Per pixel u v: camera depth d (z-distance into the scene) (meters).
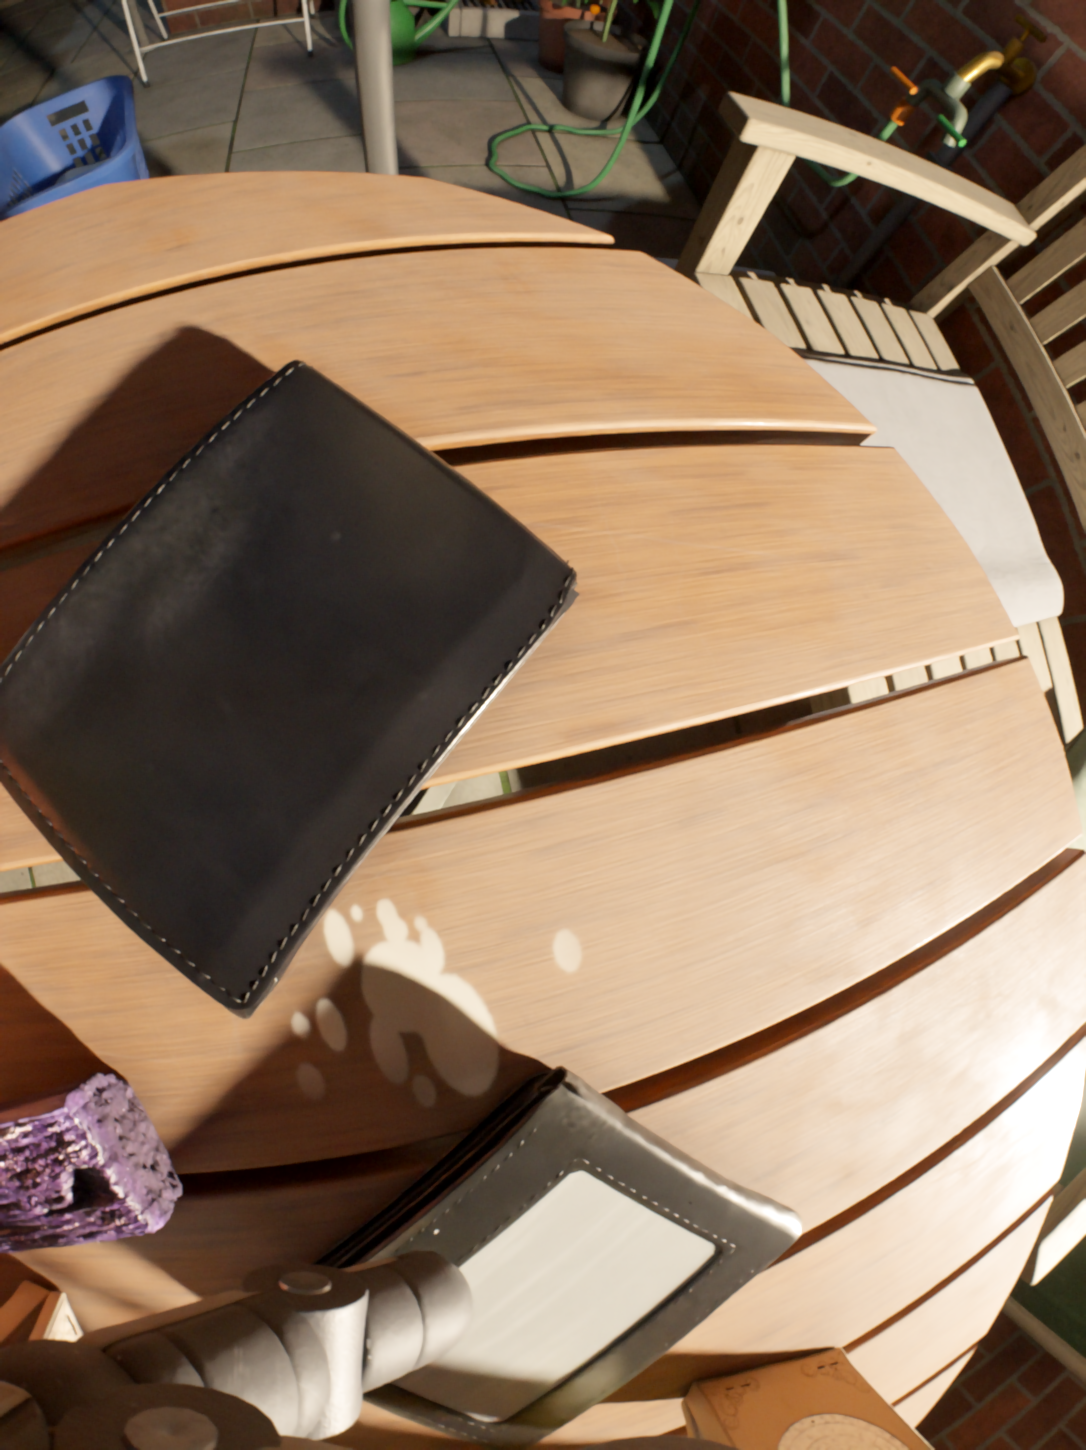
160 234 0.103
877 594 0.127
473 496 0.094
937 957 0.117
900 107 0.454
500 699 0.104
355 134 0.955
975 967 0.119
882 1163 0.106
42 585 0.088
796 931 0.110
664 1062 0.100
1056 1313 0.490
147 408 0.098
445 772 0.100
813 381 0.134
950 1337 0.102
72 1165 0.058
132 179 0.629
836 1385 0.079
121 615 0.079
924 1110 0.110
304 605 0.086
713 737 0.887
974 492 0.534
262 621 0.084
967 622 0.133
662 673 0.112
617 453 0.117
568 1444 0.077
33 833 0.082
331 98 0.964
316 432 0.090
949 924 0.119
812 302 0.533
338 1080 0.088
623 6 0.981
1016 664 0.136
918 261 0.644
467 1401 0.067
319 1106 0.086
